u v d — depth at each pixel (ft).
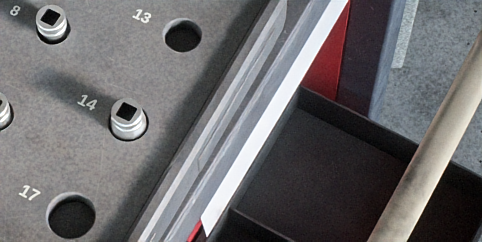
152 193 2.406
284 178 4.357
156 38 2.571
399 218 2.818
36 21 2.574
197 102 2.491
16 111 2.537
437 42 6.131
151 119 2.487
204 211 2.784
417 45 6.139
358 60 4.145
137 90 2.522
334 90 4.410
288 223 4.281
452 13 6.194
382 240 2.800
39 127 2.513
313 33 2.964
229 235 4.285
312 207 4.297
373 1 3.802
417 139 5.908
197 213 2.612
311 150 4.393
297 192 4.328
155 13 2.599
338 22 4.019
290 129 4.438
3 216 2.434
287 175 4.361
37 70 2.575
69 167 2.463
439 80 6.034
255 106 2.643
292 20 2.679
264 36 2.533
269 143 4.308
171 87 2.514
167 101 2.501
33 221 2.420
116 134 2.479
